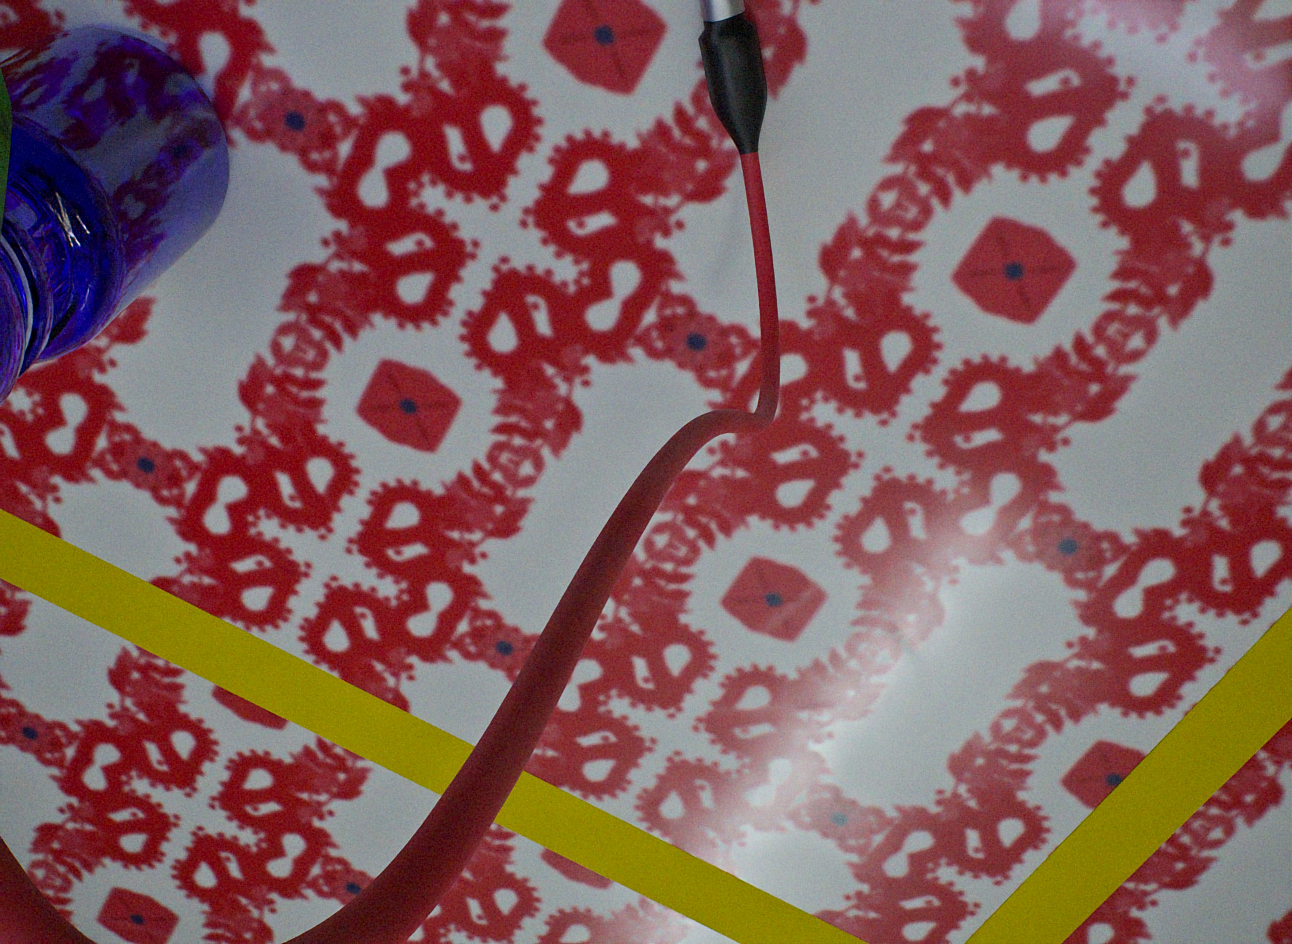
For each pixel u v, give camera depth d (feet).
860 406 1.400
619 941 1.756
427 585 1.553
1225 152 1.252
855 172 1.298
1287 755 1.524
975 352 1.362
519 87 1.298
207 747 1.693
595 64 1.281
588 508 1.487
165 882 1.800
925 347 1.365
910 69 1.252
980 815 1.607
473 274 1.385
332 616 1.586
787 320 1.369
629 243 1.353
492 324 1.406
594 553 0.575
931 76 1.252
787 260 1.342
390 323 1.419
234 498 1.532
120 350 1.467
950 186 1.294
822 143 1.289
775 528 1.472
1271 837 1.574
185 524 1.554
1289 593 1.438
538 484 1.481
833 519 1.460
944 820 1.615
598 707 1.600
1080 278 1.318
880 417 1.403
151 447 1.515
